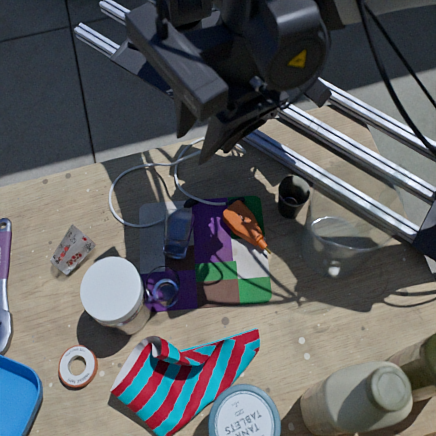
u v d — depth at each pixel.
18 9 2.091
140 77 0.844
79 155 1.811
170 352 0.622
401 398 0.441
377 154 0.789
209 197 0.784
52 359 0.688
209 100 0.412
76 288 0.727
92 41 0.886
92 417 0.658
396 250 0.747
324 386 0.516
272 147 0.795
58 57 1.989
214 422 0.570
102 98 1.909
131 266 0.633
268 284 0.726
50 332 0.702
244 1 0.432
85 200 0.783
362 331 0.700
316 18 0.380
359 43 2.006
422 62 1.967
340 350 0.690
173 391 0.655
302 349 0.691
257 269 0.735
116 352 0.691
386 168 0.779
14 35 2.035
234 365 0.661
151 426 0.634
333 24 0.528
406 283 0.727
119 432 0.651
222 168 0.804
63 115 1.880
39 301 0.720
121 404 0.664
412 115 1.869
